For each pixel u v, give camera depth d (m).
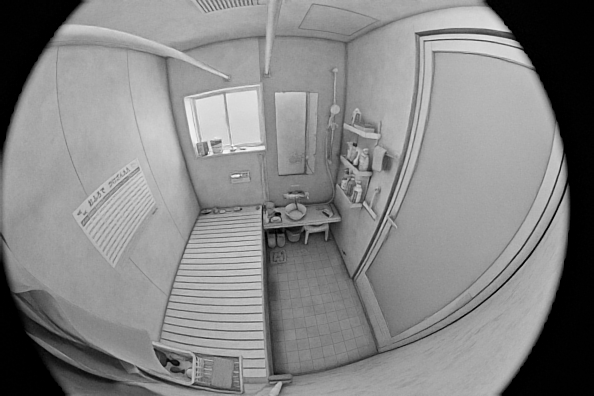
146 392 0.114
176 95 1.159
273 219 1.838
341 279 1.676
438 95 0.462
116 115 0.571
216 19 0.549
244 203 1.997
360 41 0.829
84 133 0.364
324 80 1.255
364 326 1.216
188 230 1.585
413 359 0.261
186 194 1.605
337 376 0.503
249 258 1.384
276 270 1.818
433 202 0.653
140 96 0.748
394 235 1.012
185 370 0.360
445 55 0.301
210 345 0.780
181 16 0.393
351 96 1.253
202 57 0.994
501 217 0.254
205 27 0.616
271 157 1.689
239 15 0.558
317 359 1.025
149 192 0.987
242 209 1.973
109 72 0.387
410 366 0.214
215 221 1.790
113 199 0.627
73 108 0.244
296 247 2.086
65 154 0.269
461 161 0.443
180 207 1.461
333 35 0.892
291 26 0.780
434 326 0.513
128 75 0.556
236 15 0.552
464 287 0.406
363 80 1.003
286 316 1.381
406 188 0.856
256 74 1.180
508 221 0.218
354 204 1.334
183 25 0.497
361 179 1.360
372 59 0.802
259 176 1.806
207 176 1.725
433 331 0.507
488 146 0.281
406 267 0.869
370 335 1.127
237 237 1.587
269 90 1.284
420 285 0.719
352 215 1.602
